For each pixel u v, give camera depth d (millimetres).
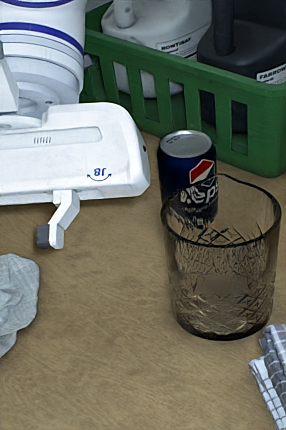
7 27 583
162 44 1007
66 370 711
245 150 963
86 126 574
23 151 576
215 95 876
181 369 702
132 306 770
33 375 709
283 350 621
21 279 801
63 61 591
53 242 555
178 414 663
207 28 1045
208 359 709
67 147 570
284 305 756
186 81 892
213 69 844
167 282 793
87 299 782
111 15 1033
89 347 731
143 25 1002
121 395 684
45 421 667
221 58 917
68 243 852
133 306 769
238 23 945
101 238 855
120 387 691
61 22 602
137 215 882
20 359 725
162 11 1009
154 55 884
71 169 562
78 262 827
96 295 785
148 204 897
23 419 670
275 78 940
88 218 884
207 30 961
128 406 674
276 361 625
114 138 564
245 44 920
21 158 574
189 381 691
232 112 965
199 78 874
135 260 823
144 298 777
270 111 837
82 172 560
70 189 564
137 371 704
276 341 628
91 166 560
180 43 1021
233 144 975
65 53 596
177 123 1023
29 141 582
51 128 579
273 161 895
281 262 804
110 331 745
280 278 786
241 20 943
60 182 561
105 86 1003
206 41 943
